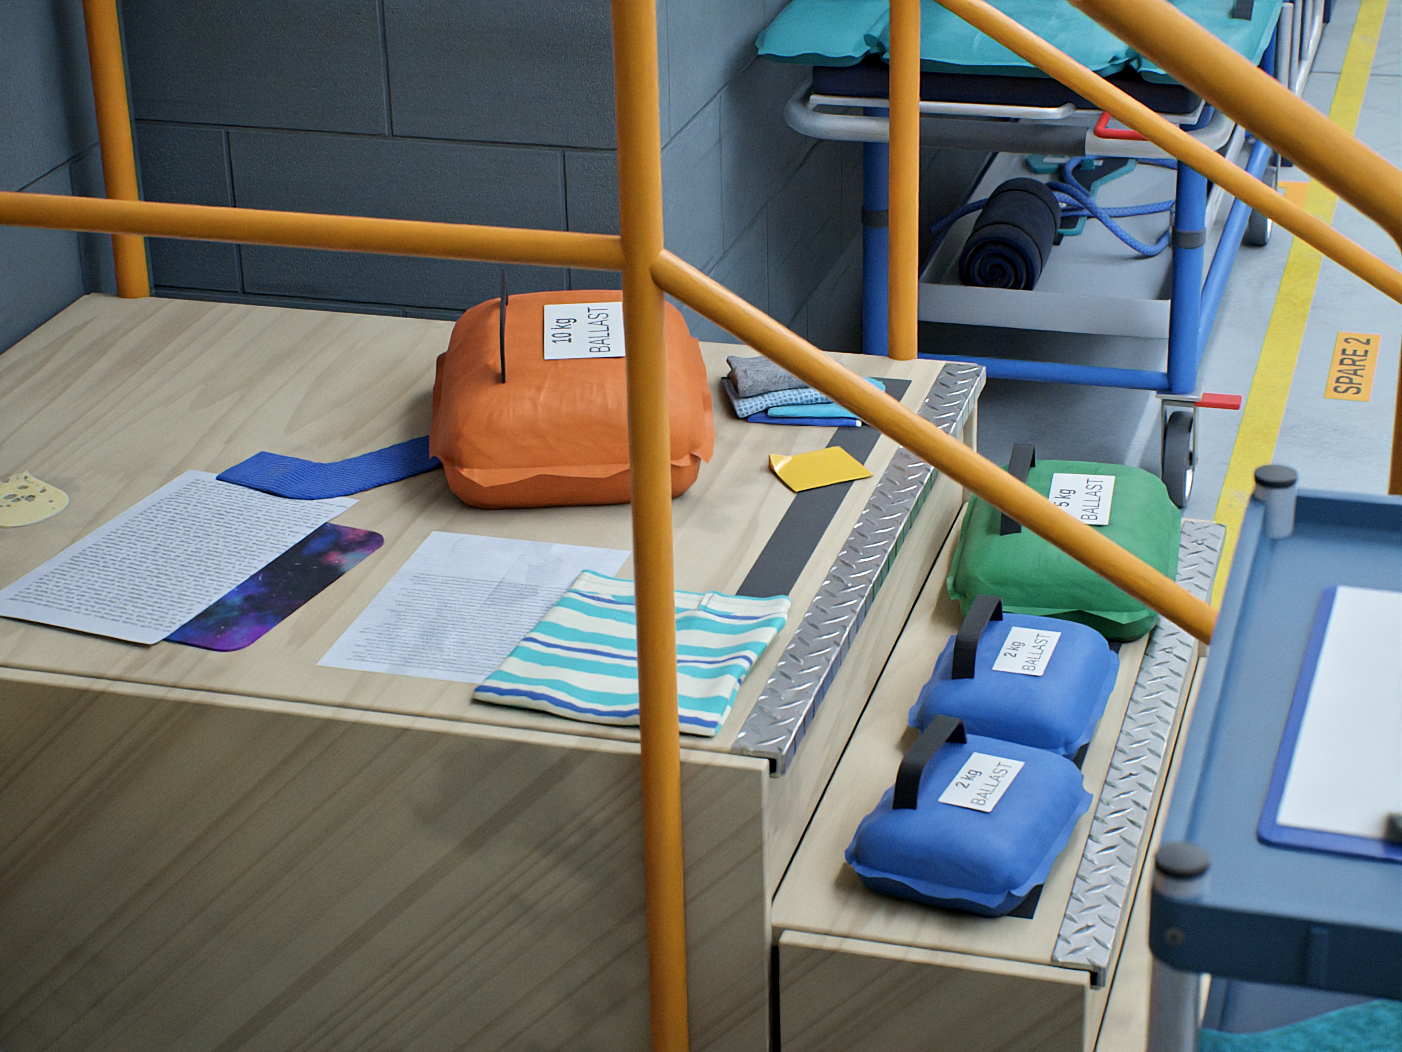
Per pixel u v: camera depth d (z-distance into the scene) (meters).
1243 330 4.654
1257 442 4.221
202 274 3.614
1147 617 2.874
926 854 2.424
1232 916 1.373
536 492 2.807
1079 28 3.500
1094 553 2.155
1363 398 4.369
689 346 2.997
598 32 3.322
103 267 3.503
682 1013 2.457
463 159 3.441
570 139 3.390
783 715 2.416
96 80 3.329
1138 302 4.014
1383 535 1.809
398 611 2.623
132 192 3.392
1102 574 2.162
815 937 2.415
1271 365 4.505
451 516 2.818
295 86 3.464
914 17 3.025
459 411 2.811
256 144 3.513
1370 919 1.358
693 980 2.455
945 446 2.157
